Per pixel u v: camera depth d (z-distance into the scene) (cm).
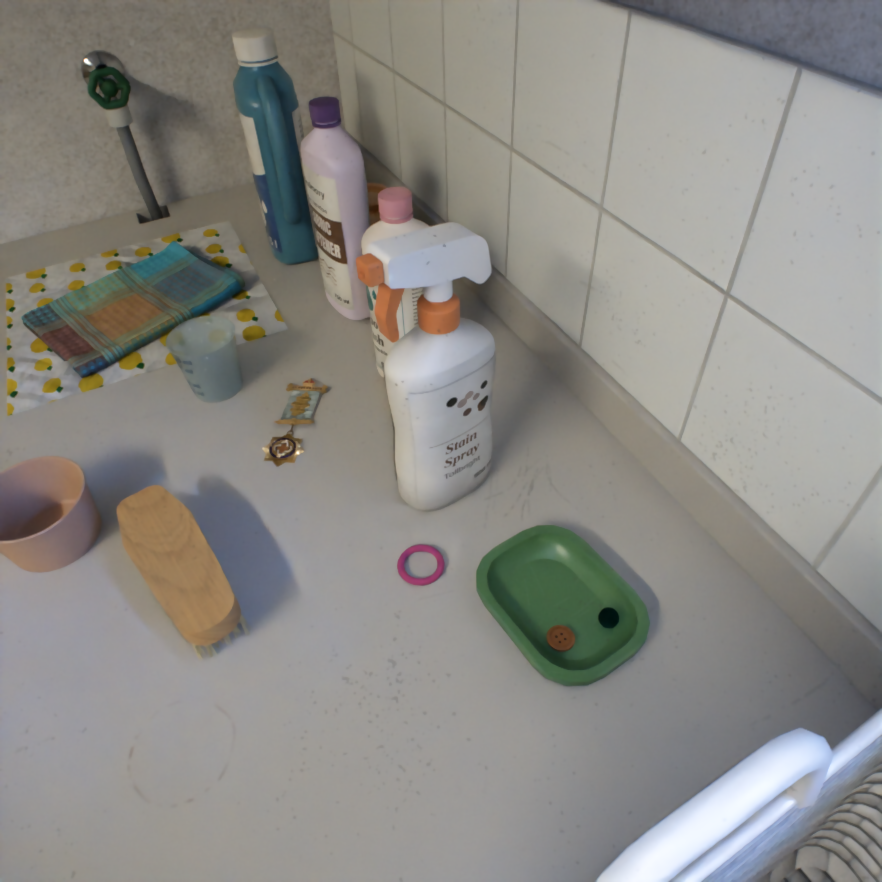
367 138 100.7
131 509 53.7
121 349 74.1
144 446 65.0
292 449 63.6
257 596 52.6
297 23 95.7
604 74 48.8
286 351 75.1
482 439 55.4
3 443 66.0
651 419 58.3
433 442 51.7
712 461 53.1
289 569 54.3
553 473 60.8
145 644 49.9
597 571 51.6
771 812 20.1
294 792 42.2
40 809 41.7
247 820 41.0
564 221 60.5
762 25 36.7
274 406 68.6
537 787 41.9
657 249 50.4
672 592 51.6
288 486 60.7
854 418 39.4
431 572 53.7
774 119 37.3
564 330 67.3
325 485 60.7
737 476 50.9
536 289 69.6
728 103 39.8
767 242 40.9
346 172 65.4
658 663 47.6
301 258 87.8
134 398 70.2
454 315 45.8
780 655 47.6
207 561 49.8
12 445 65.7
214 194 105.1
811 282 38.9
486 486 60.0
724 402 49.5
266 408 68.4
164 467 62.9
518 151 63.4
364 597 52.2
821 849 37.9
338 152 64.9
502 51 59.8
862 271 35.7
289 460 62.8
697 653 48.0
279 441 64.4
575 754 43.3
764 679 46.4
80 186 96.8
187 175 102.8
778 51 36.4
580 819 40.5
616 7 45.3
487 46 61.8
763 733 43.7
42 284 87.3
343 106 105.7
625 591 49.8
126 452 64.5
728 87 39.4
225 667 48.4
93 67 87.0
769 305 42.4
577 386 67.0
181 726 45.4
